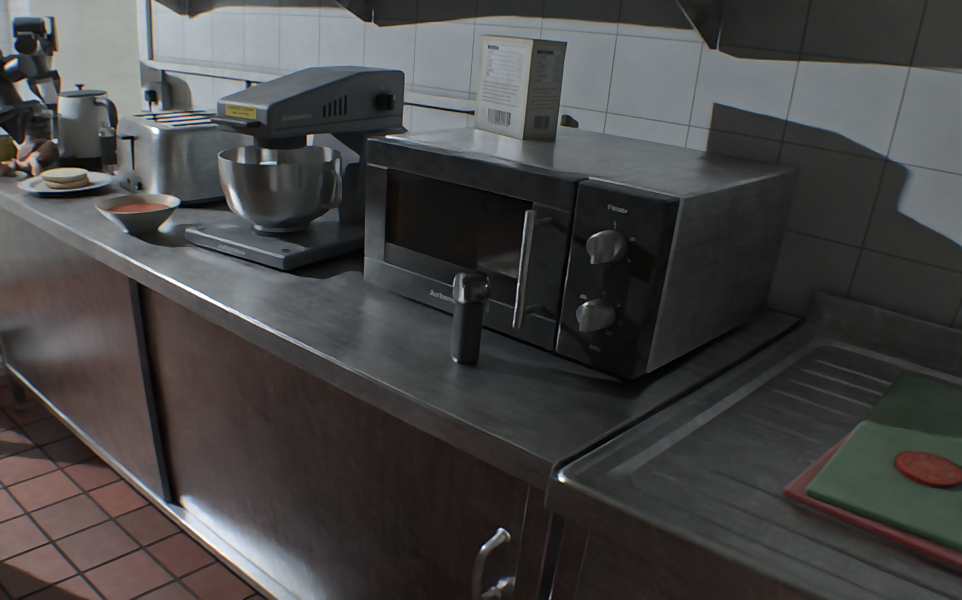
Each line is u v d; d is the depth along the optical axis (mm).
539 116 1122
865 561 638
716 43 1126
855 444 788
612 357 926
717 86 1154
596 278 906
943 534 642
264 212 1263
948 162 973
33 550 1702
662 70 1205
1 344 2172
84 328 1635
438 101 1512
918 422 839
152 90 2186
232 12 1894
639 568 712
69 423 1923
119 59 3316
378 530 1129
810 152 1094
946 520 662
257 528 1410
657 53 1201
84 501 1899
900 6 949
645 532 686
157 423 1554
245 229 1355
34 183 1703
